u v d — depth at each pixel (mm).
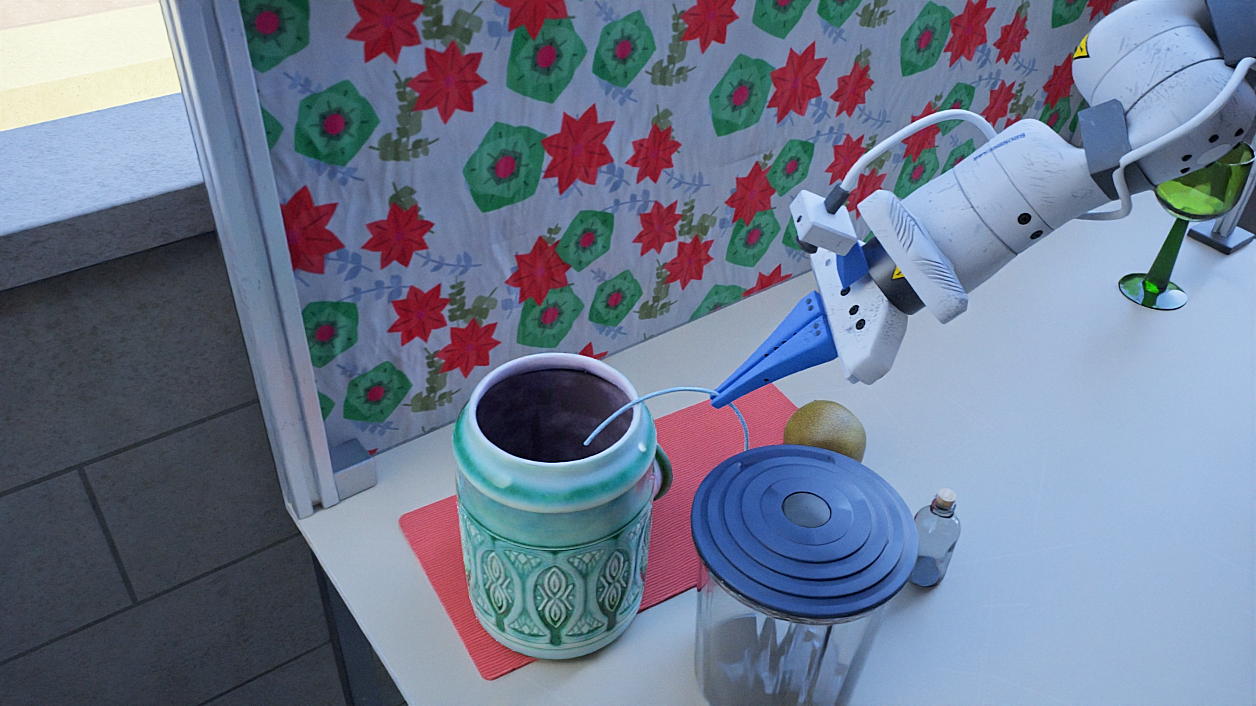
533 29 881
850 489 758
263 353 846
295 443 916
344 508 983
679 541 958
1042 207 632
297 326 851
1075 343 1215
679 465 1034
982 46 1277
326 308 908
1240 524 1001
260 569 1121
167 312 895
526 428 873
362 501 990
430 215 921
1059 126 1492
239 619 1143
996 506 1009
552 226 1014
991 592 928
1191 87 577
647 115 1010
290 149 808
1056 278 1320
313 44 774
